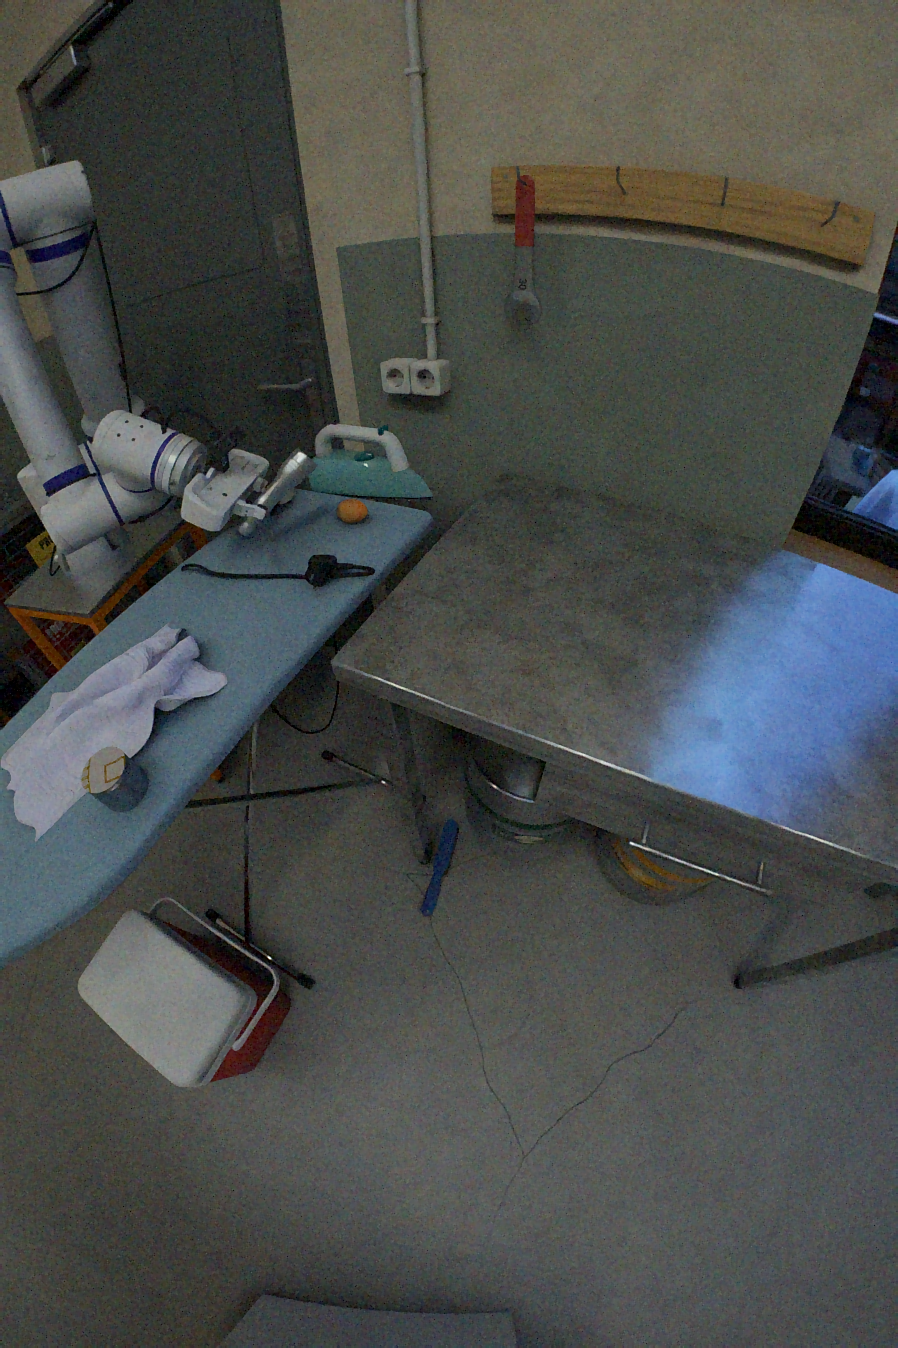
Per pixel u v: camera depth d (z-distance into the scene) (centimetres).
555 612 62.2
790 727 47.7
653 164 38.9
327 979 105.6
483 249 58.9
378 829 133.7
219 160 58.6
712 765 45.5
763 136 29.4
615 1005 97.2
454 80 37.6
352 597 66.9
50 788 45.5
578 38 27.8
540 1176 71.4
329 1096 85.9
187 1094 83.5
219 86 45.0
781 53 19.6
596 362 66.2
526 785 103.8
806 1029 84.0
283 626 63.2
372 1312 49.0
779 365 51.9
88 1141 70.8
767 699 50.6
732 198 37.1
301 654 60.2
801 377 51.2
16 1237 47.1
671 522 77.6
